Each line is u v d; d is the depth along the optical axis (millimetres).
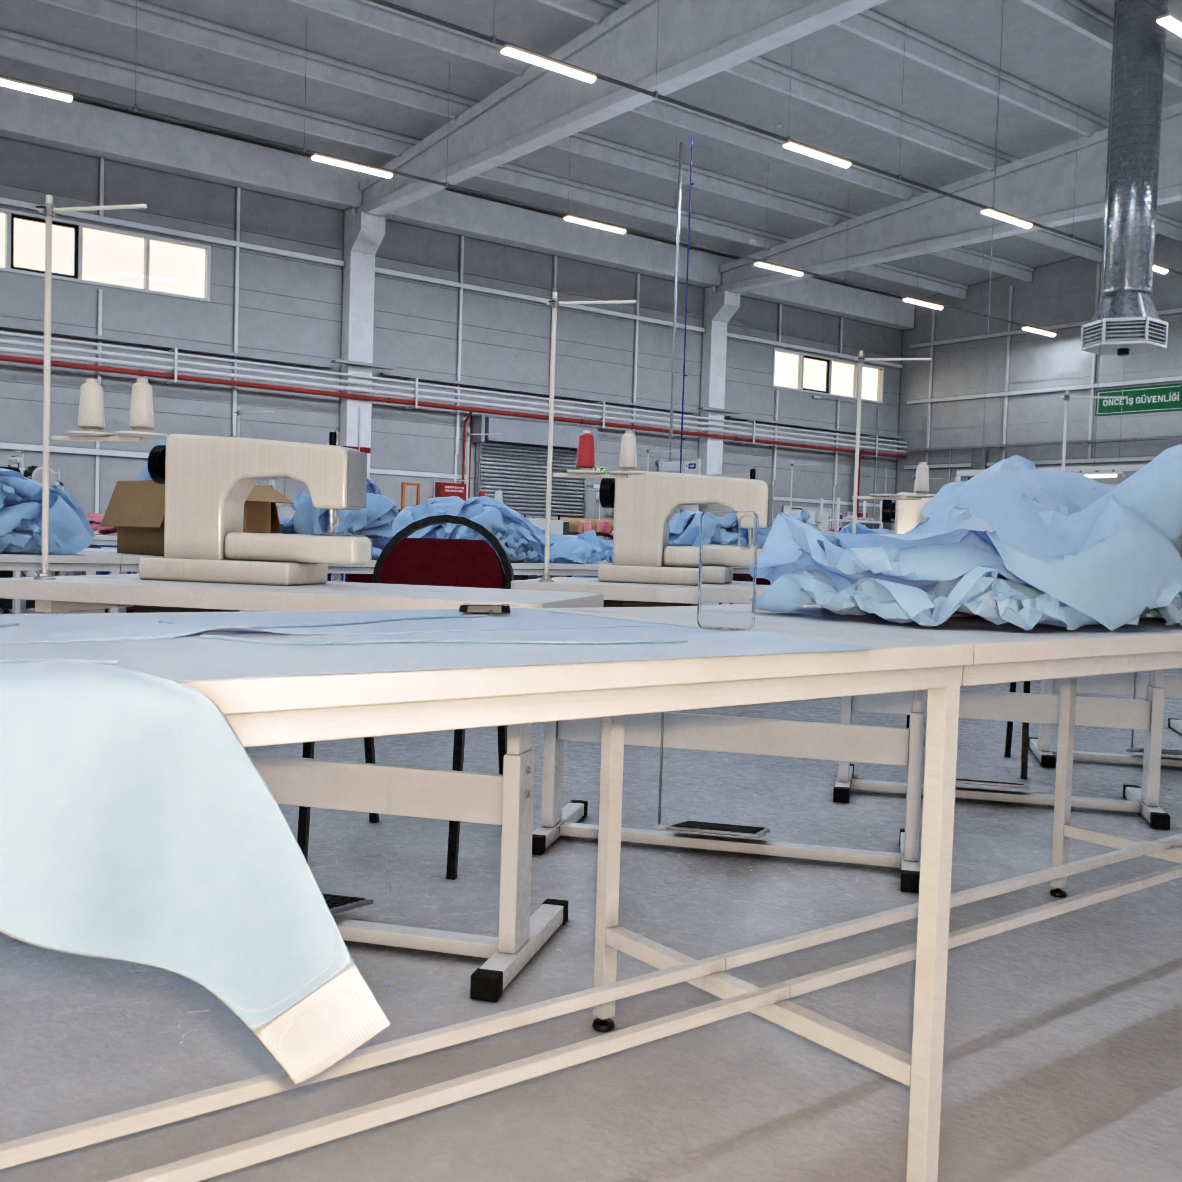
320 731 993
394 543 3521
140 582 2485
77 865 837
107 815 855
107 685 860
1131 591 1868
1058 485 2305
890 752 3171
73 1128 1302
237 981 949
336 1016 925
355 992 921
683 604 3180
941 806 1536
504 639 1351
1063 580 1809
